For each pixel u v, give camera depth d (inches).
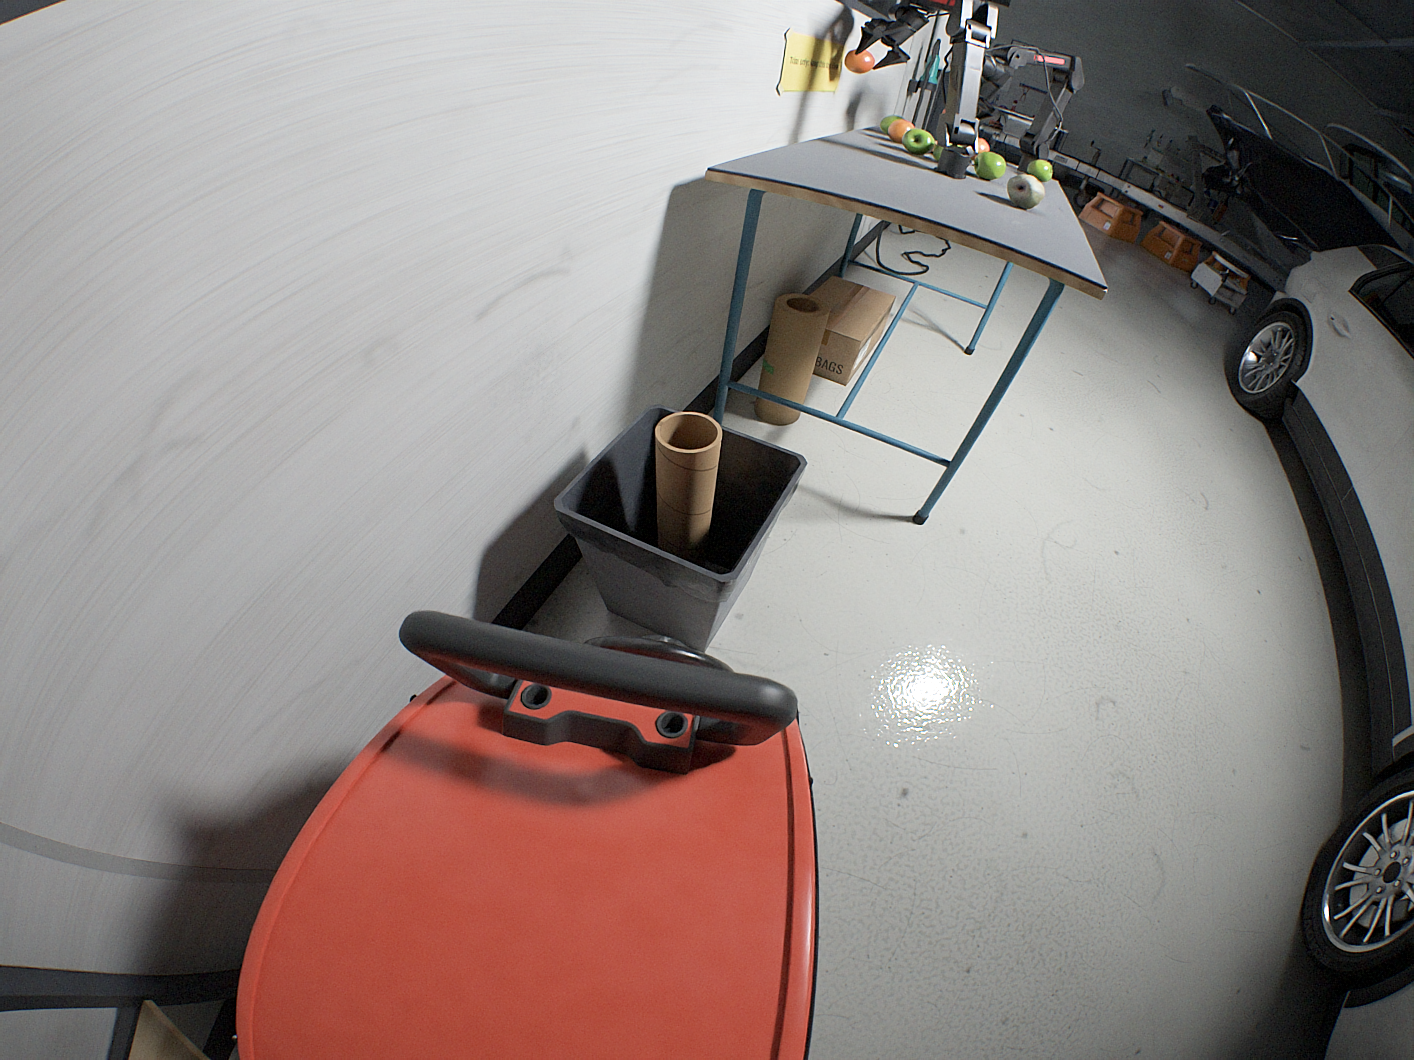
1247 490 59.48
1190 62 120.72
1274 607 45.69
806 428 55.33
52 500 6.97
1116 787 32.96
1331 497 47.31
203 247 8.64
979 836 30.91
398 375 18.25
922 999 23.29
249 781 17.19
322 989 4.30
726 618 40.75
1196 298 121.84
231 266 9.83
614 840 8.05
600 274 26.91
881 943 26.12
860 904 27.90
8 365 4.20
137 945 7.89
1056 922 26.30
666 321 37.14
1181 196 196.81
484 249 18.67
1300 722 35.74
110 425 8.32
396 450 20.08
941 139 31.38
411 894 6.22
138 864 10.00
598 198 22.93
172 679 12.58
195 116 5.61
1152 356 81.91
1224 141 106.76
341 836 6.73
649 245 29.55
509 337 23.19
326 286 13.28
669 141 24.76
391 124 11.42
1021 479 53.91
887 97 55.57
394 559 22.85
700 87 23.61
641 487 35.64
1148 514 52.92
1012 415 61.34
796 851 8.20
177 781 12.97
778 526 46.78
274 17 4.93
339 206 11.92
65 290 5.14
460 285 18.67
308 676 19.75
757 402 54.50
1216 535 52.23
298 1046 3.20
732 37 22.39
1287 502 59.68
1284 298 62.34
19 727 5.53
